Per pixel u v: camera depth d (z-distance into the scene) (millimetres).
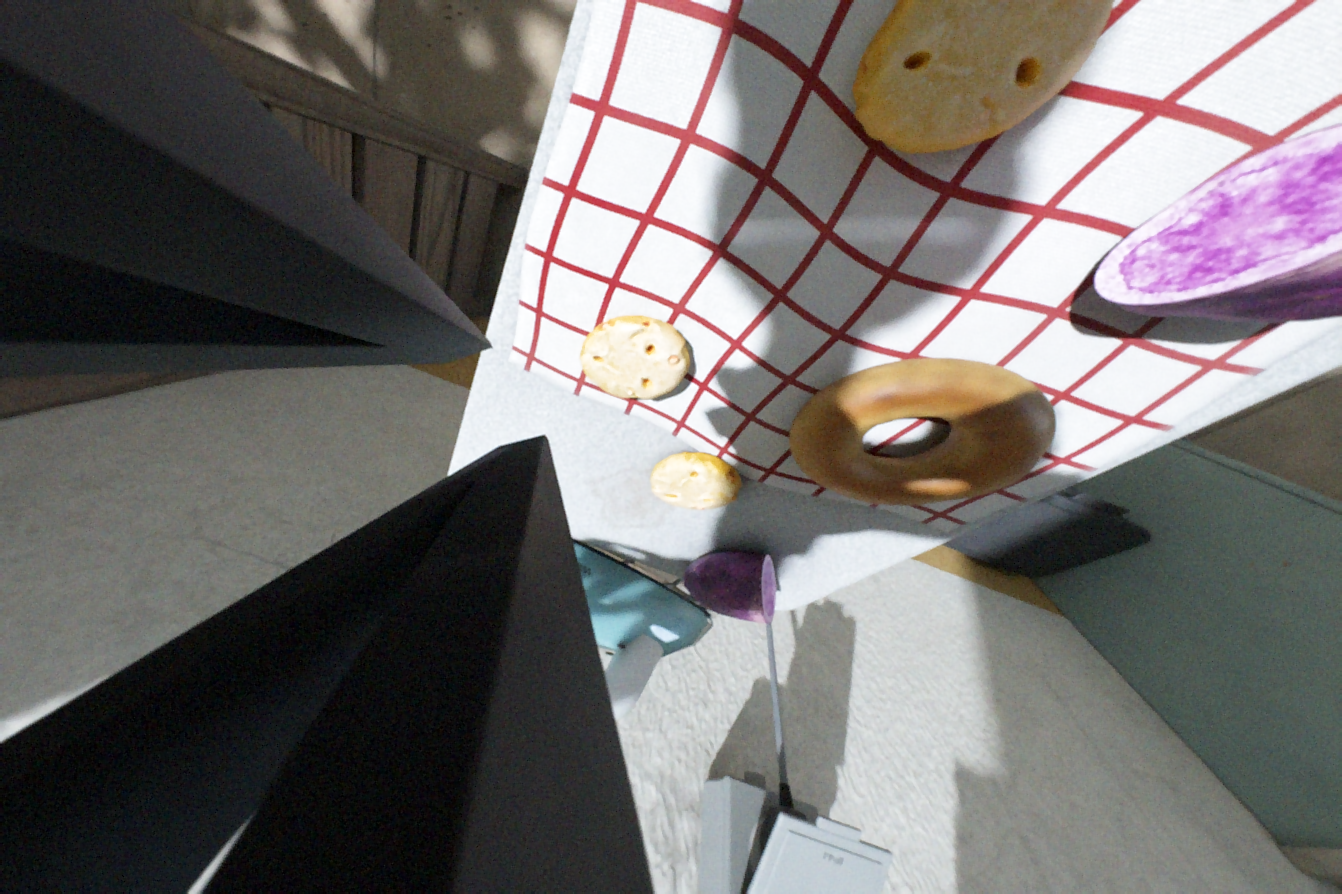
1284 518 605
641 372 185
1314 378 795
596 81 135
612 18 124
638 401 216
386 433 545
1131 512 771
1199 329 141
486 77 781
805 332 173
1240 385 149
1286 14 98
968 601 691
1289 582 567
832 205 142
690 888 262
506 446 66
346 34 787
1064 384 163
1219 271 105
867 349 172
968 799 381
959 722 457
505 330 208
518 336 207
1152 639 649
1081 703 560
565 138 147
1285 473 922
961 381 143
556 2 692
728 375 195
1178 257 113
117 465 375
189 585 312
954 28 101
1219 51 103
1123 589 715
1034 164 124
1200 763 538
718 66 126
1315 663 513
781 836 237
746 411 206
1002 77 104
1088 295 143
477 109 818
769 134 134
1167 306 116
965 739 440
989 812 377
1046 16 96
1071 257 137
